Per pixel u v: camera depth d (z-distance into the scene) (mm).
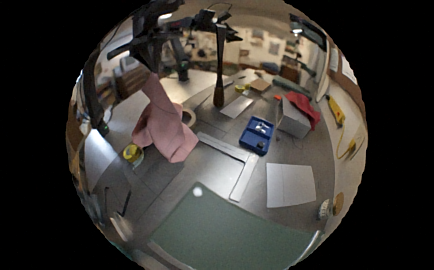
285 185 182
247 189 184
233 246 84
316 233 52
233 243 87
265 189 182
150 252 75
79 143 257
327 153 230
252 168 200
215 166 216
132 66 1880
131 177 181
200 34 3460
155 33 112
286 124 267
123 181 170
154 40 112
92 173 166
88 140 256
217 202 127
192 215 113
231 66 2183
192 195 132
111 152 239
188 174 202
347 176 102
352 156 102
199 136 263
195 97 393
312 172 193
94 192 114
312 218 115
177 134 225
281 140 264
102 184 145
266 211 152
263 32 2311
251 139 260
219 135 270
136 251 57
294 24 203
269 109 359
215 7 1018
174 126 219
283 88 531
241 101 378
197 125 292
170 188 180
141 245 80
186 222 106
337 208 55
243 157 223
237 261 64
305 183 177
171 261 55
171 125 219
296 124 248
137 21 52
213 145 245
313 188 165
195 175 201
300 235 72
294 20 172
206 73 671
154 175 193
